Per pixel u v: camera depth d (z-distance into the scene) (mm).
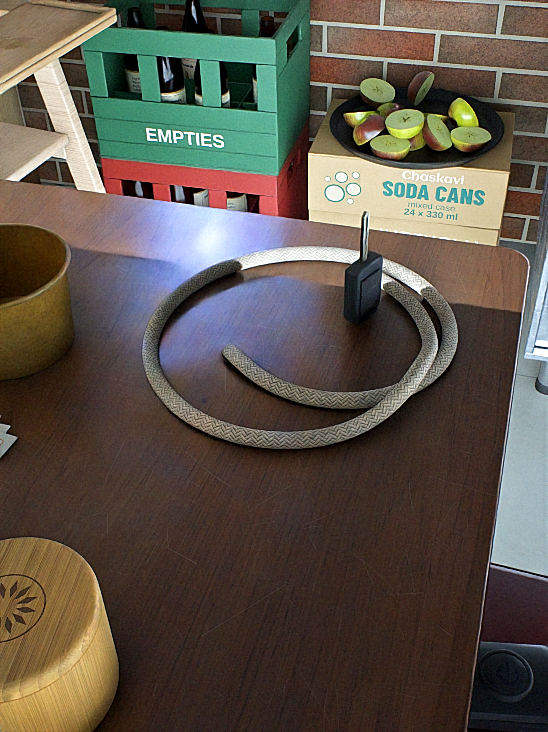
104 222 824
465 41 1872
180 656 478
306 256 761
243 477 576
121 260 775
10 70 1112
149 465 586
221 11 1978
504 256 766
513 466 1585
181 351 677
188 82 1950
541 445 1623
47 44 1200
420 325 678
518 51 1855
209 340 686
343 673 468
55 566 439
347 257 755
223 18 1989
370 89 1893
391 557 525
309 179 1807
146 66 1736
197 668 472
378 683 463
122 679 468
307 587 510
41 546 449
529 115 1936
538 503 1518
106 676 443
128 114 1816
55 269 693
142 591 510
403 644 480
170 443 601
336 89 2022
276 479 574
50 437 608
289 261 768
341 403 615
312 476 575
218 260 771
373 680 464
